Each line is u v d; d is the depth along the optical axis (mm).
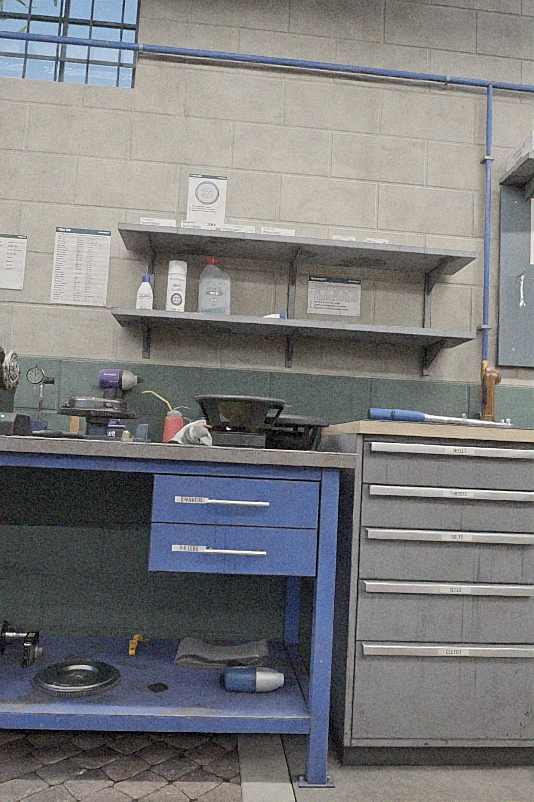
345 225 2408
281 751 1784
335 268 2392
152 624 2234
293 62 2389
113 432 2176
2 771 1594
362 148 2438
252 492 1644
